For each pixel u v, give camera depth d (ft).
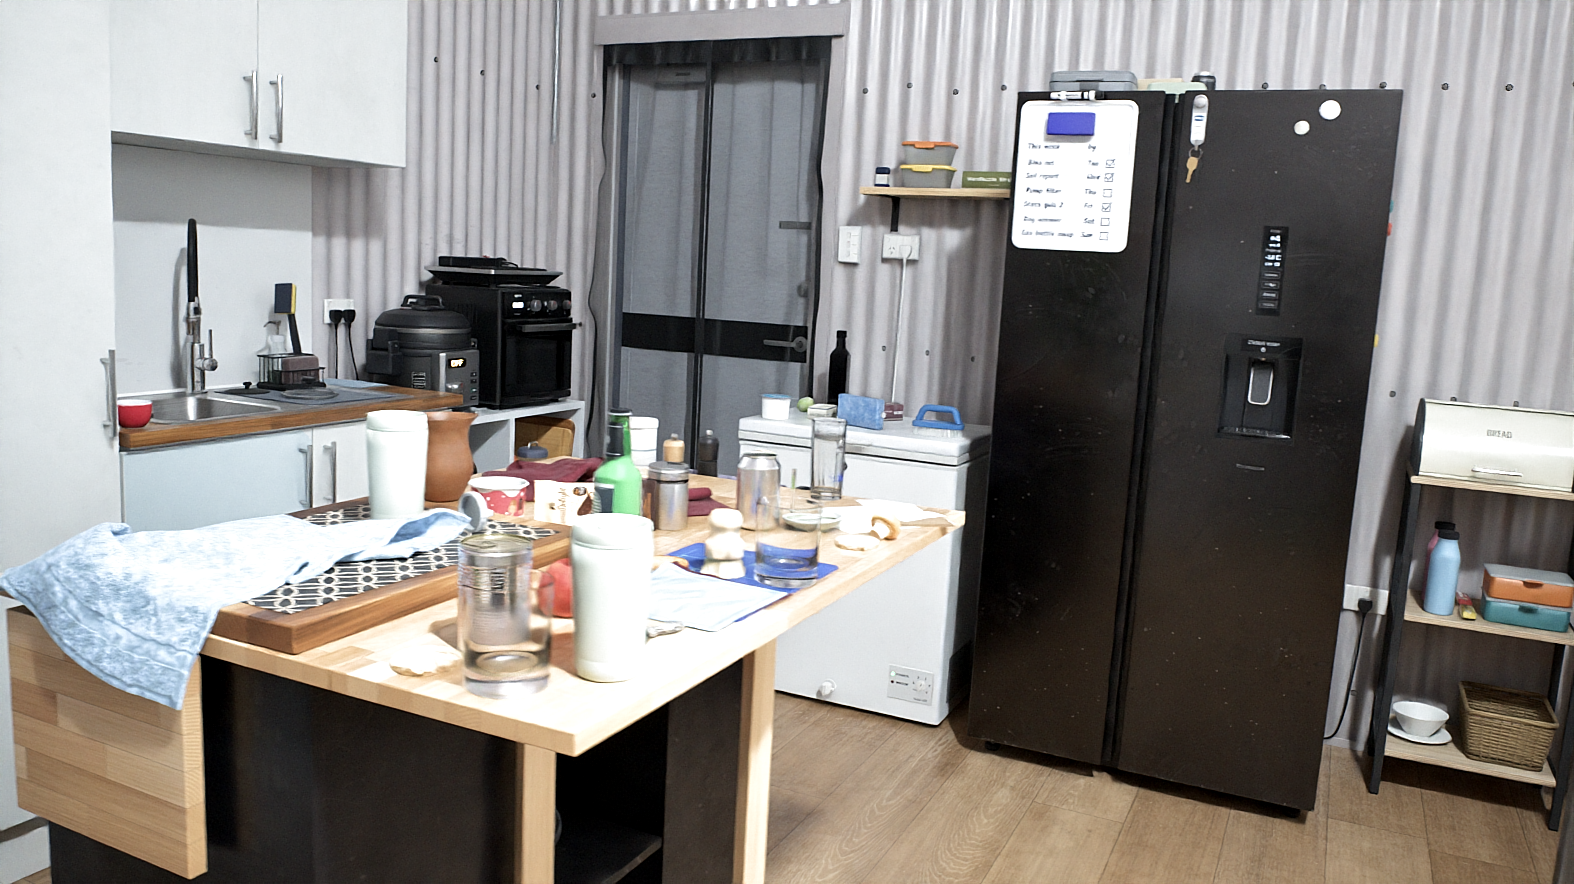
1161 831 9.273
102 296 7.617
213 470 8.544
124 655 3.948
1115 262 9.507
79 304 7.480
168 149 9.718
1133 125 9.289
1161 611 9.650
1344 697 11.127
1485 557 10.475
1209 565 9.443
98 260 7.563
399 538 4.869
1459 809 9.892
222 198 10.185
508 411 12.211
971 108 12.094
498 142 13.523
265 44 9.220
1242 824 9.454
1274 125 8.878
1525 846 9.256
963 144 12.189
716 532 4.902
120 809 4.102
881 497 11.083
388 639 3.964
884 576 11.158
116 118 8.171
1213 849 9.011
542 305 12.585
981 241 12.222
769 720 5.365
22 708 4.300
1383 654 10.824
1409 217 10.469
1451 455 9.646
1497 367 10.280
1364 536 10.894
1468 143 10.167
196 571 4.172
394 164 10.617
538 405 12.800
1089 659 9.957
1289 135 8.840
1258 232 9.012
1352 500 8.927
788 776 9.954
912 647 11.112
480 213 13.306
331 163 10.581
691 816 6.407
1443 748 10.118
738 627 4.282
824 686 11.399
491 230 13.520
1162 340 9.415
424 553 4.707
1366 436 10.800
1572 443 9.313
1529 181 9.995
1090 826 9.306
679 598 4.557
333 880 3.983
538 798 4.789
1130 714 9.854
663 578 4.826
